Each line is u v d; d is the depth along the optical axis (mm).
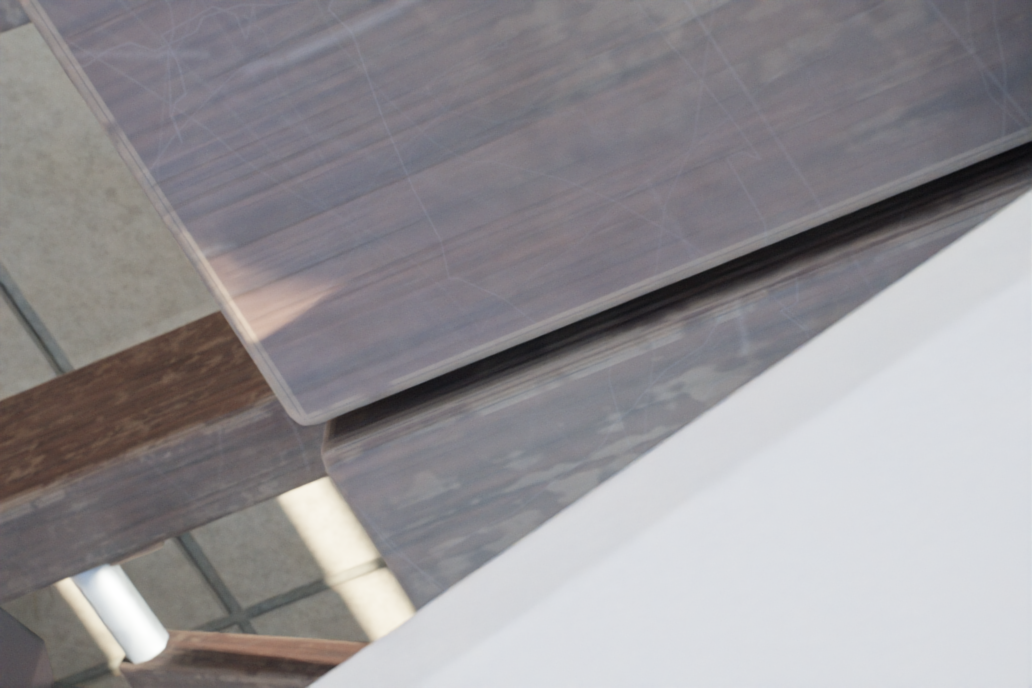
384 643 75
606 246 306
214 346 888
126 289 1183
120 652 1294
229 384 861
